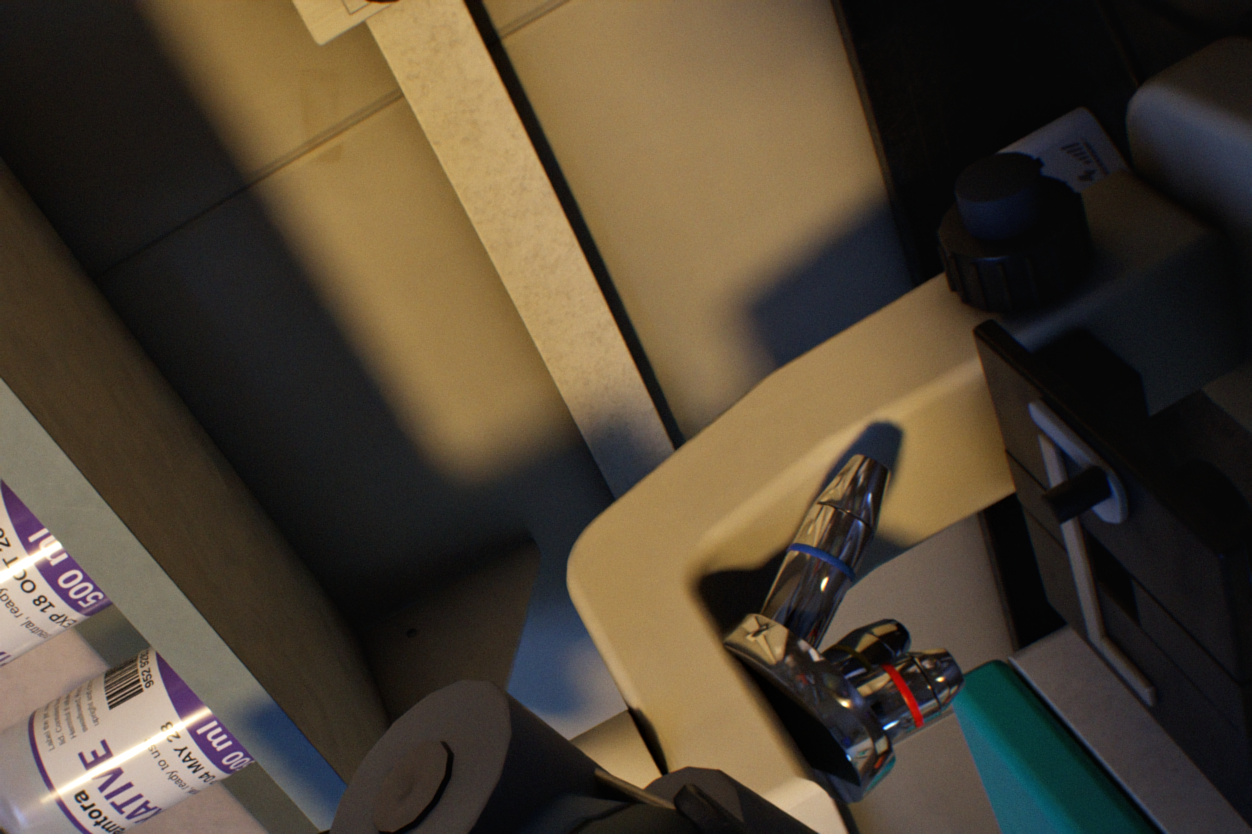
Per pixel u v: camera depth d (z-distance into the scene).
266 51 0.638
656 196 0.729
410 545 0.827
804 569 0.473
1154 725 0.694
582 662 0.918
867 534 0.475
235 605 0.610
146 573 0.534
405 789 0.142
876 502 0.477
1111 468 0.406
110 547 0.524
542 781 0.135
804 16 0.687
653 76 0.688
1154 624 0.441
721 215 0.744
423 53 0.635
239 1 0.621
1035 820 0.721
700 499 0.518
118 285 0.688
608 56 0.677
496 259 0.707
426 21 0.627
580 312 0.737
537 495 0.827
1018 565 0.934
